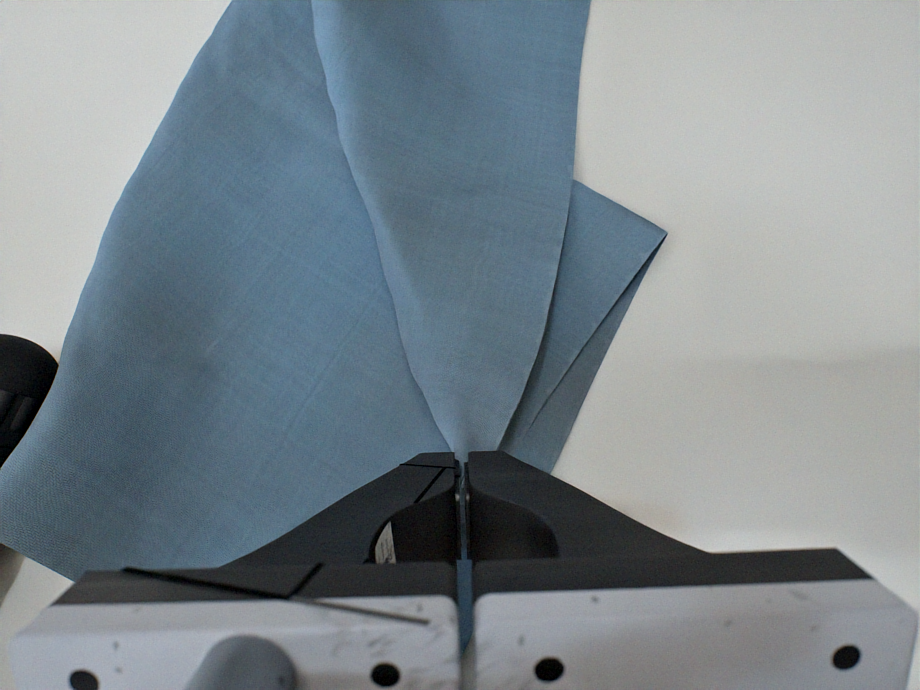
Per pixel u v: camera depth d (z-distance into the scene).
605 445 0.164
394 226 0.160
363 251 0.177
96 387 0.140
